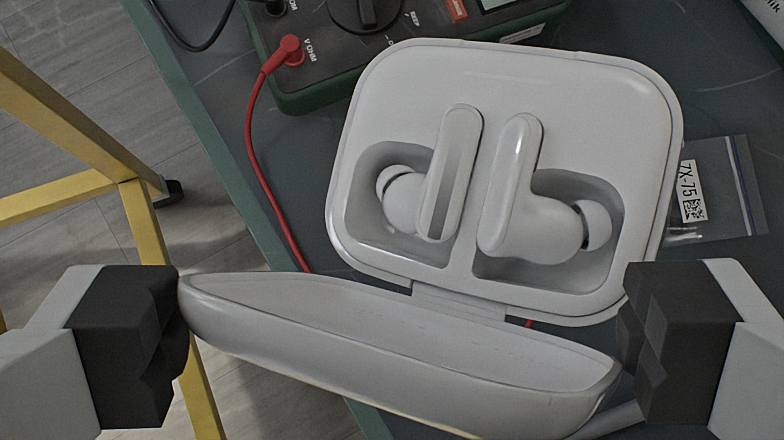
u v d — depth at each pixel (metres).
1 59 0.618
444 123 0.125
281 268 0.403
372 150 0.137
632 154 0.116
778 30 0.421
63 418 0.092
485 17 0.396
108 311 0.093
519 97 0.125
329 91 0.395
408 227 0.129
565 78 0.123
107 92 1.209
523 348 0.121
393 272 0.131
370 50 0.391
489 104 0.127
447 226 0.124
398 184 0.131
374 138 0.136
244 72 0.422
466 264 0.125
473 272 0.125
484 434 0.080
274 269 0.403
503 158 0.121
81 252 1.157
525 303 0.120
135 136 1.196
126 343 0.091
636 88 0.118
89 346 0.091
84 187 0.969
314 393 1.126
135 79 1.215
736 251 0.411
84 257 1.155
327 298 0.134
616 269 0.115
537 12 0.399
